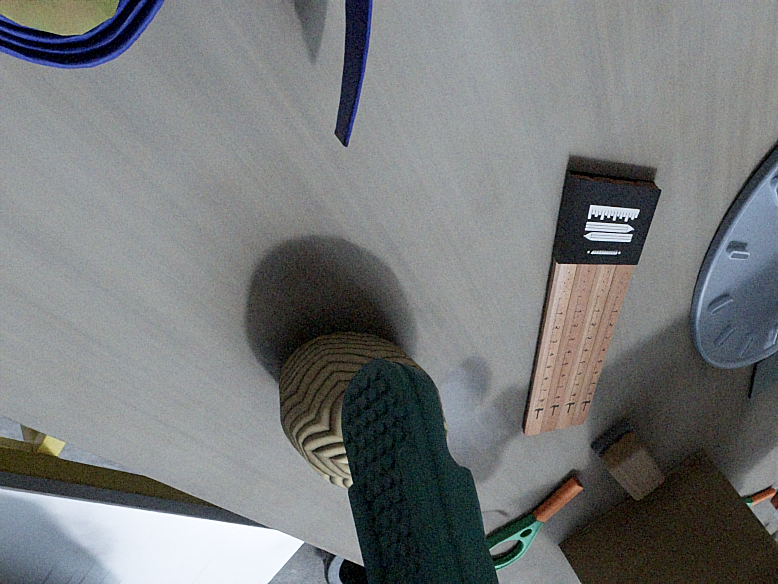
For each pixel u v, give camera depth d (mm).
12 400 196
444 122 198
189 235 185
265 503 308
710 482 588
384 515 112
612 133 237
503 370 324
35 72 138
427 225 226
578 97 217
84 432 220
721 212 314
